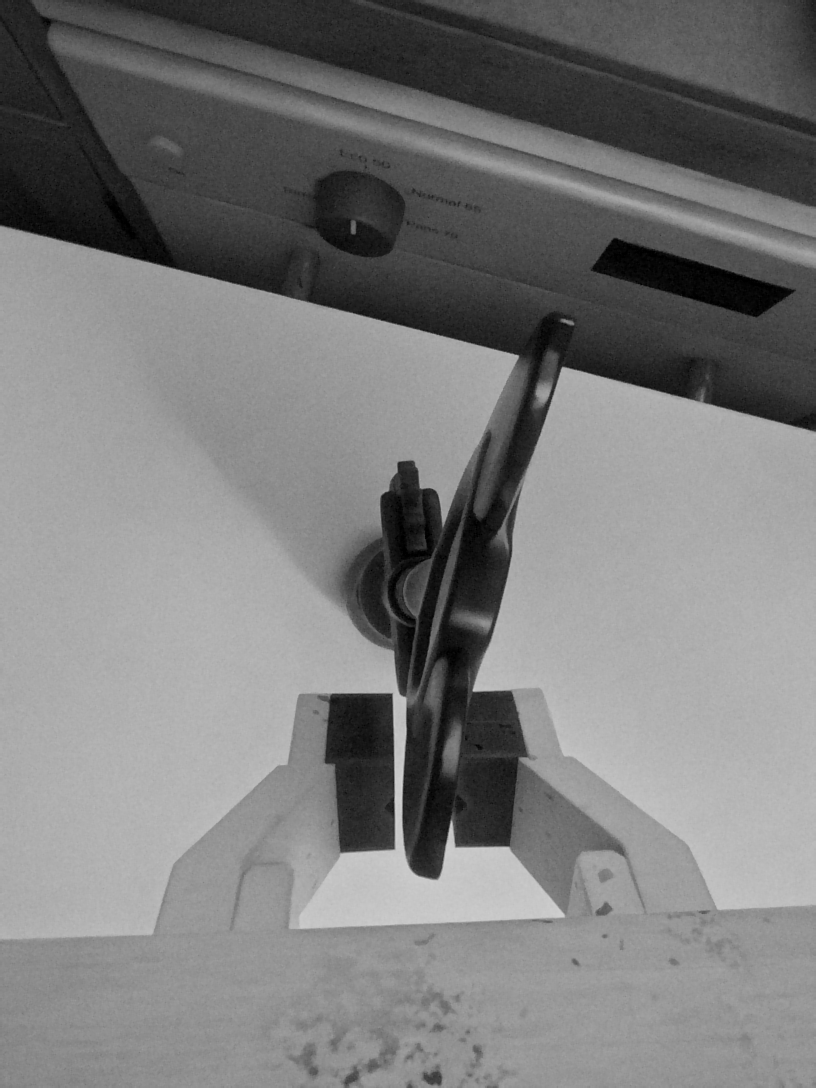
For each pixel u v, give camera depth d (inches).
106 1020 2.37
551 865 3.95
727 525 10.38
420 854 2.87
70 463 9.56
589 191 12.20
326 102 11.80
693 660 10.24
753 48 8.93
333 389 9.94
